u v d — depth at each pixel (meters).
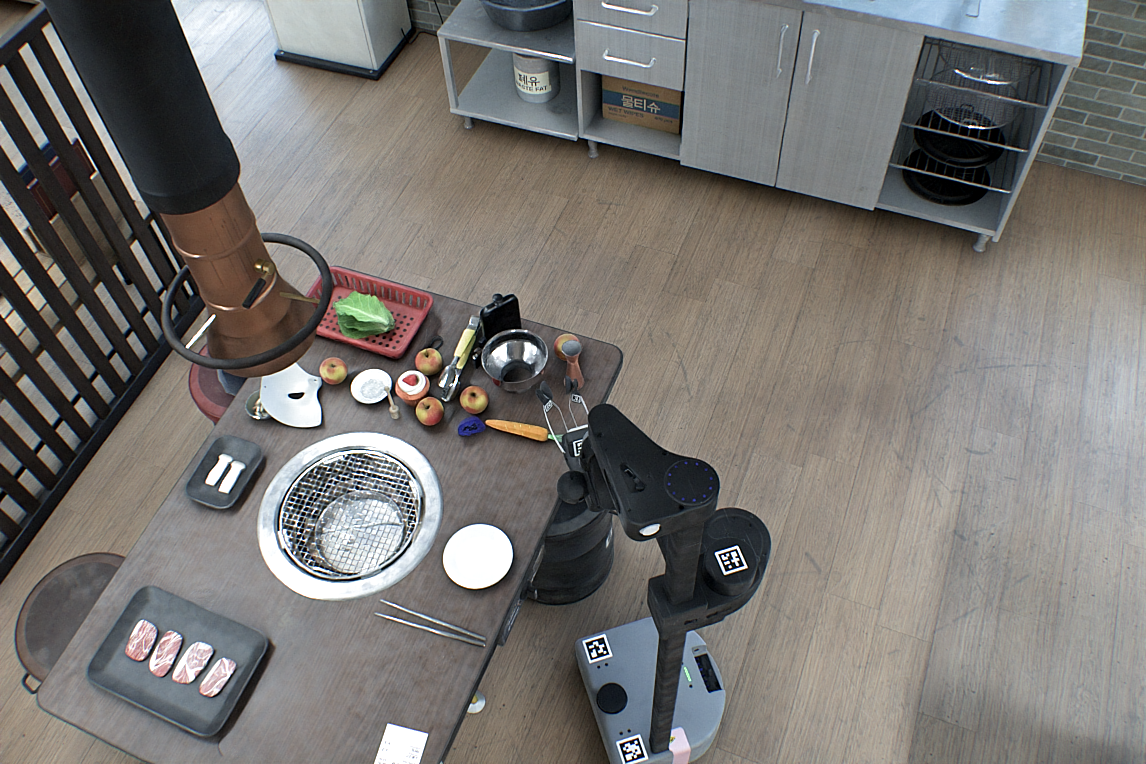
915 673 2.493
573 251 3.400
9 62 2.318
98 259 2.806
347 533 2.141
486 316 2.173
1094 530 2.688
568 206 3.527
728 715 2.461
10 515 2.914
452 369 2.165
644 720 2.310
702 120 3.273
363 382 2.221
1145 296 3.151
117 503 2.918
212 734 1.767
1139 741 2.355
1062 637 2.520
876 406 2.966
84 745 2.499
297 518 2.163
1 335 2.542
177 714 1.800
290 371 2.217
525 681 2.542
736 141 3.288
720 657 2.549
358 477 2.152
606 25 3.121
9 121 2.370
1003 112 2.994
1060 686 2.447
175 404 3.119
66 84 2.506
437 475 2.081
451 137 3.779
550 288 3.308
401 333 2.305
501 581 1.934
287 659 1.864
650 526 1.239
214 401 2.563
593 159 3.662
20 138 2.418
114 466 2.996
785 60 2.963
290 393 2.227
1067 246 3.292
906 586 2.630
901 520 2.744
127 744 1.783
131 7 1.012
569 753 2.430
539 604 2.663
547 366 2.230
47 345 2.710
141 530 2.861
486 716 2.495
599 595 2.668
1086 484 2.772
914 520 2.741
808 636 2.567
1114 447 2.835
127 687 1.838
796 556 2.700
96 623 1.926
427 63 4.058
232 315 1.420
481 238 3.459
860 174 3.192
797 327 3.156
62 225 2.772
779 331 3.150
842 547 2.708
